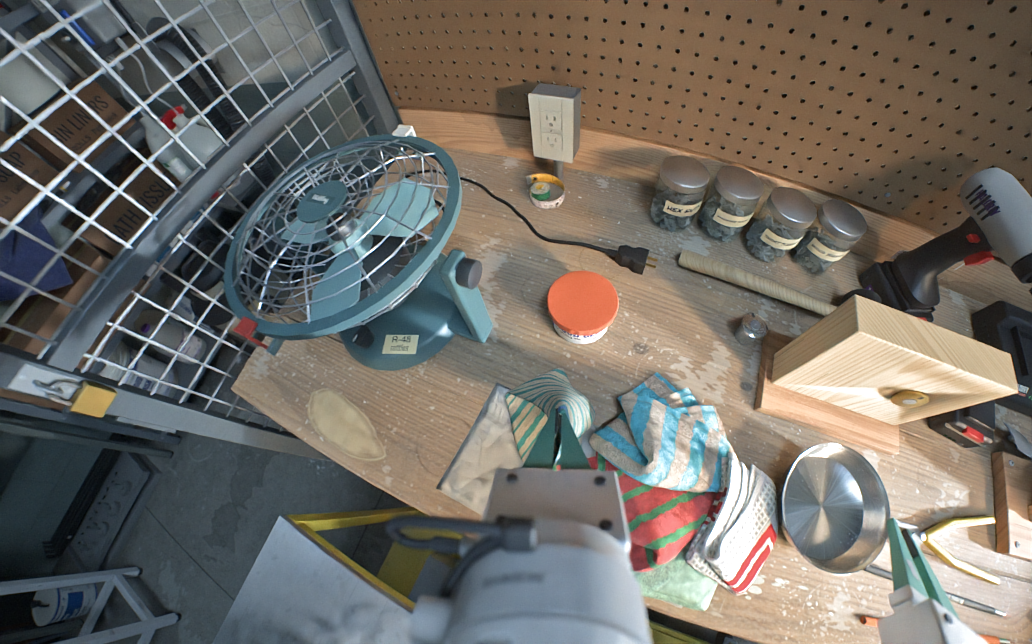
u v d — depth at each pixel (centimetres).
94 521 115.2
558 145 51.5
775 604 30.3
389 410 45.1
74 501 115.1
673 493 33.0
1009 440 32.7
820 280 47.5
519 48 44.2
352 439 43.5
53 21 54.1
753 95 37.1
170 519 122.0
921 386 26.9
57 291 87.6
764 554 31.2
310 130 81.0
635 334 46.7
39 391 25.9
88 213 95.3
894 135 32.0
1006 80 21.4
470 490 39.5
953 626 11.8
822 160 39.6
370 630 40.7
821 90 32.6
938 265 34.2
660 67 39.4
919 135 30.4
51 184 24.0
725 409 40.9
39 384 25.1
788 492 34.5
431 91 56.4
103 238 100.5
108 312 31.8
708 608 31.3
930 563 28.8
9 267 68.5
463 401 44.8
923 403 28.1
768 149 42.4
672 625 95.1
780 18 28.5
